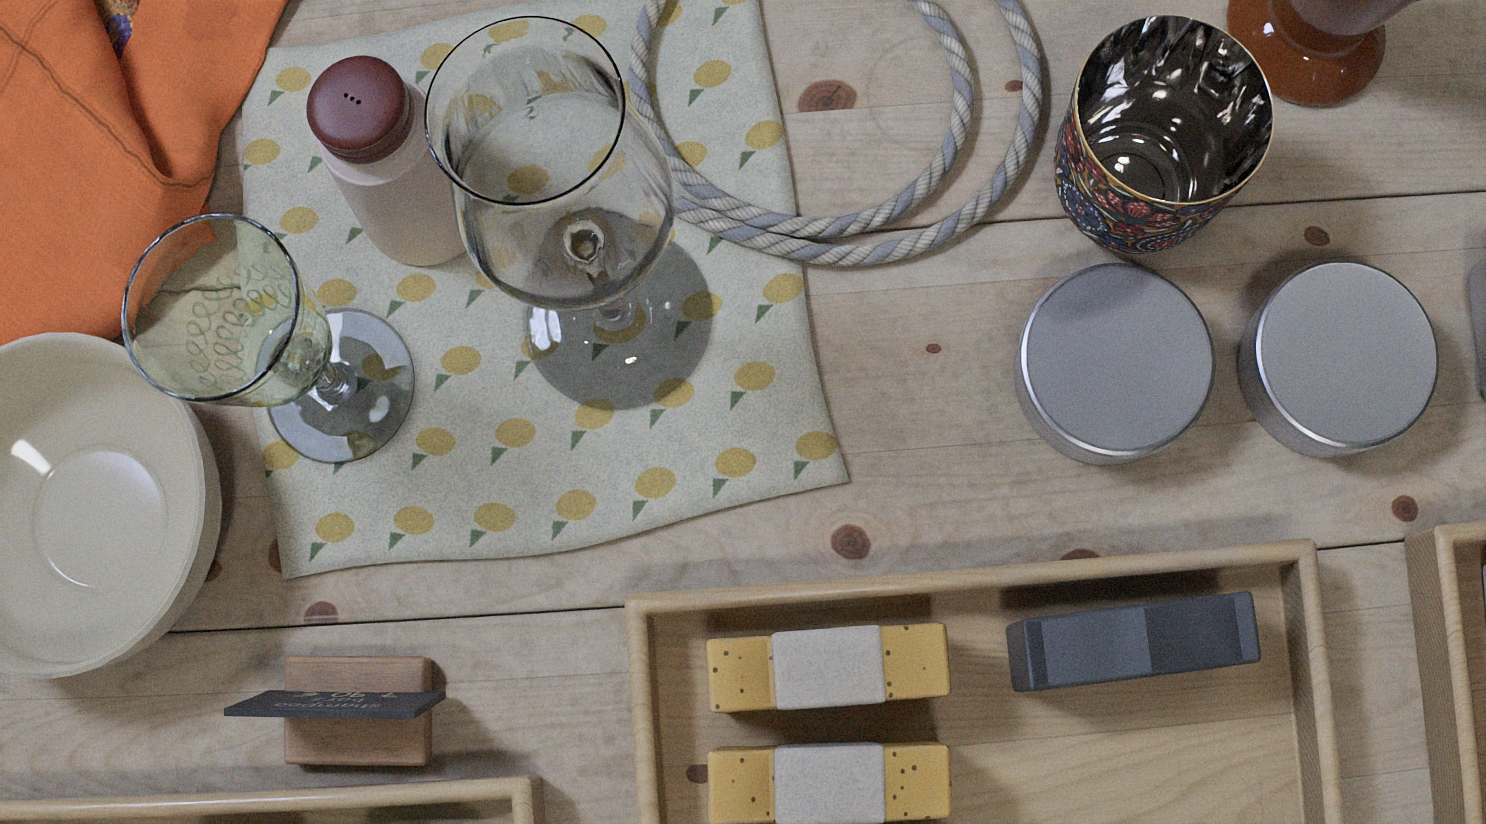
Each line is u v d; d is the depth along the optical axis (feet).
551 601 2.004
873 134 2.119
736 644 1.788
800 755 1.745
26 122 2.074
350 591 2.016
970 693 1.935
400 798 1.862
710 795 1.751
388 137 1.768
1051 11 2.148
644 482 2.020
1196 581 1.952
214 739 1.981
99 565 2.019
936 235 2.057
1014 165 2.072
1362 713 1.933
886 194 2.101
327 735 1.936
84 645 1.954
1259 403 1.971
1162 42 1.885
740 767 1.760
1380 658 1.947
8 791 1.975
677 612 1.907
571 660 1.988
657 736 1.900
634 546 2.015
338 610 2.011
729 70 2.135
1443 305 2.040
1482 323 1.984
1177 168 2.086
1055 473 2.014
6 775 1.979
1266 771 1.898
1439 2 2.133
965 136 2.091
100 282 2.046
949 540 2.001
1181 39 1.868
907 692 1.769
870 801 1.732
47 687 2.003
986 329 2.057
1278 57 2.070
